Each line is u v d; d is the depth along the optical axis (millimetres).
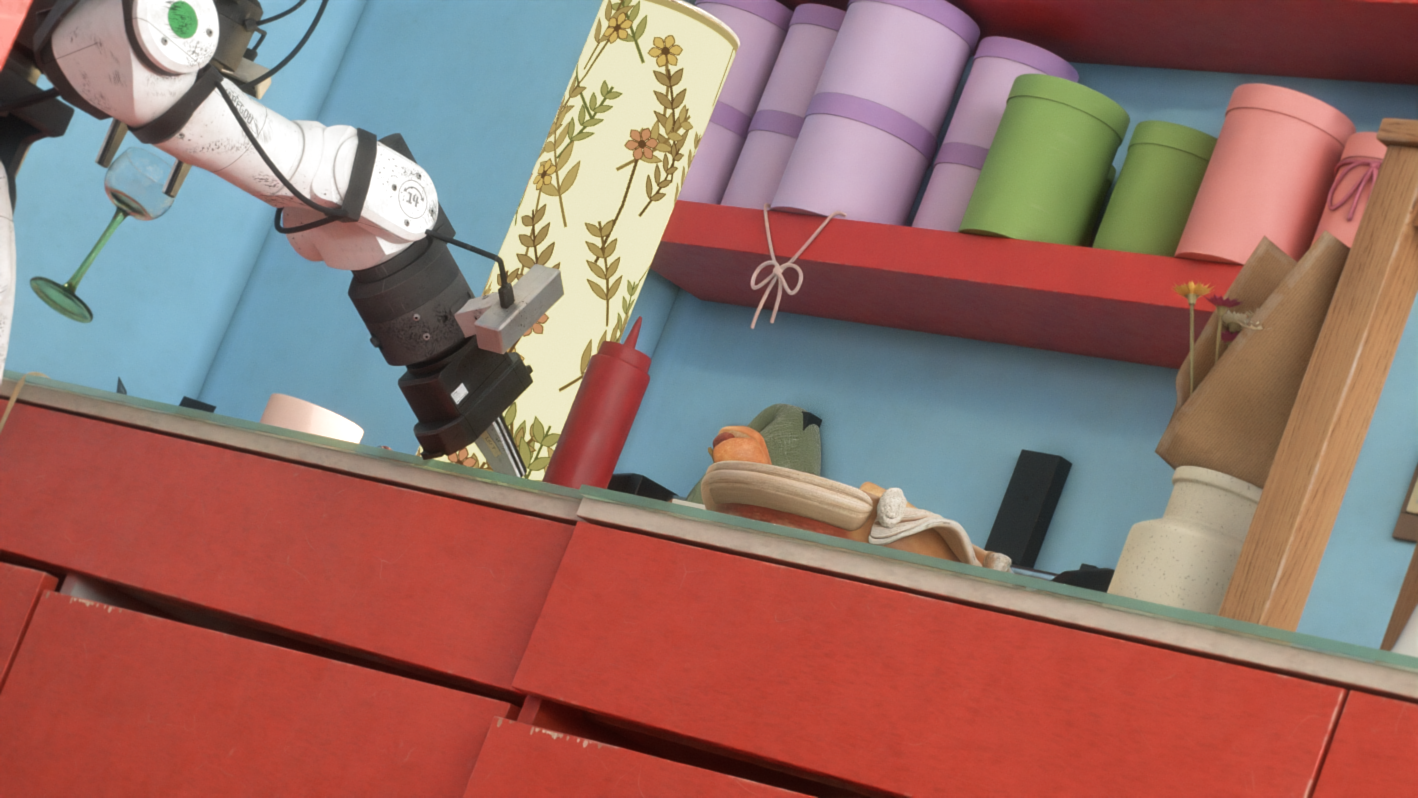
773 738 2567
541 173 3791
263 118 2794
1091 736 2378
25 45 2928
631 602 2721
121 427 3291
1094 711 2385
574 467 3127
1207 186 4792
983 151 5282
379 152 2844
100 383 6032
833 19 5556
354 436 3828
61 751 3153
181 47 2699
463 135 5966
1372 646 4357
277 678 2996
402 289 2881
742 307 5728
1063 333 5125
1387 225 2886
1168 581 2930
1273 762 2274
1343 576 4427
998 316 5173
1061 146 5046
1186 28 5127
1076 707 2397
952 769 2446
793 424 5486
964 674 2473
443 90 6053
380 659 3023
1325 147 4771
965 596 2499
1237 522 2960
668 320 5832
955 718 2463
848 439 5452
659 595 2704
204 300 6153
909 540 3123
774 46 5669
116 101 2726
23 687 3229
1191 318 3037
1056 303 4982
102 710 3137
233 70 3601
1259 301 3096
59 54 2740
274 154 2799
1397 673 2237
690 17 3799
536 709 2773
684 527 2713
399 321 2892
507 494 2894
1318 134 4765
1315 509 2839
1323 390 2861
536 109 5865
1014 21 5379
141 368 6083
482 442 2977
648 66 3783
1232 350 2970
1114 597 2403
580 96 3798
